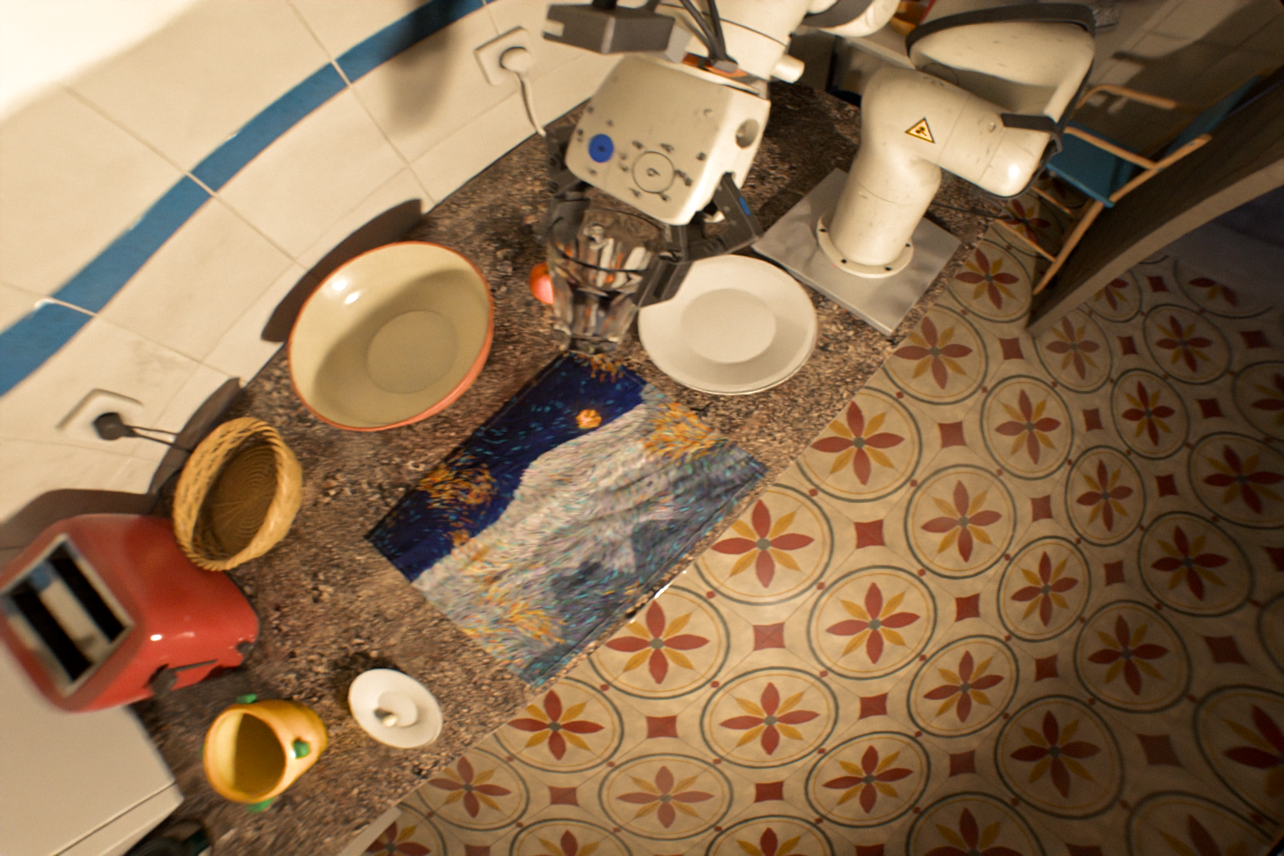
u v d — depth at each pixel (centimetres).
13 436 45.8
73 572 48.5
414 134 64.2
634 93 28.1
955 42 36.6
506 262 73.4
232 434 64.7
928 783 117.7
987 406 149.9
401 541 63.5
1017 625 129.3
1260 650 118.1
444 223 76.6
